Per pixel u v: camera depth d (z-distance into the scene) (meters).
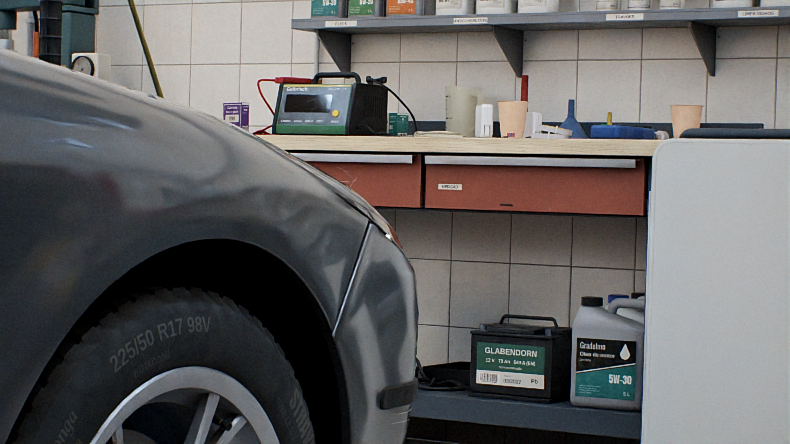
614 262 5.346
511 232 5.516
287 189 2.300
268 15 5.961
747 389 3.653
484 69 5.562
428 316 5.659
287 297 2.414
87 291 1.951
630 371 4.720
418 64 5.678
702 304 3.692
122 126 2.056
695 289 3.698
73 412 1.986
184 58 6.131
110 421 2.045
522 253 5.497
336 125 5.171
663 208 3.726
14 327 1.867
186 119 2.200
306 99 5.243
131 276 2.508
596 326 4.763
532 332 4.875
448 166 4.927
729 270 3.668
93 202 1.970
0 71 1.930
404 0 5.522
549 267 5.451
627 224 5.326
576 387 4.786
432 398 4.970
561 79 5.432
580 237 5.401
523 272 5.495
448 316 5.624
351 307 2.441
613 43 5.349
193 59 6.112
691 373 3.702
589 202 4.719
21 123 1.905
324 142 5.076
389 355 2.575
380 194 5.034
